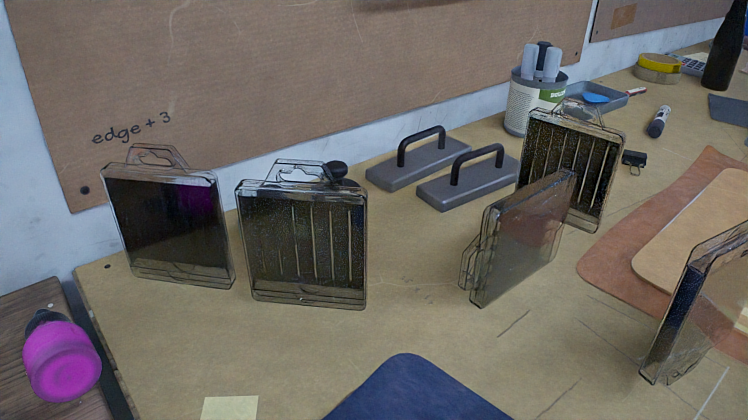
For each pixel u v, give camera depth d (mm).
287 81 567
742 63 1205
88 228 491
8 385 353
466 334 415
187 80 490
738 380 369
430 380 371
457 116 810
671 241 522
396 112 705
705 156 713
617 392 364
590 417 345
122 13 423
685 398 357
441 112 780
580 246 522
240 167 583
